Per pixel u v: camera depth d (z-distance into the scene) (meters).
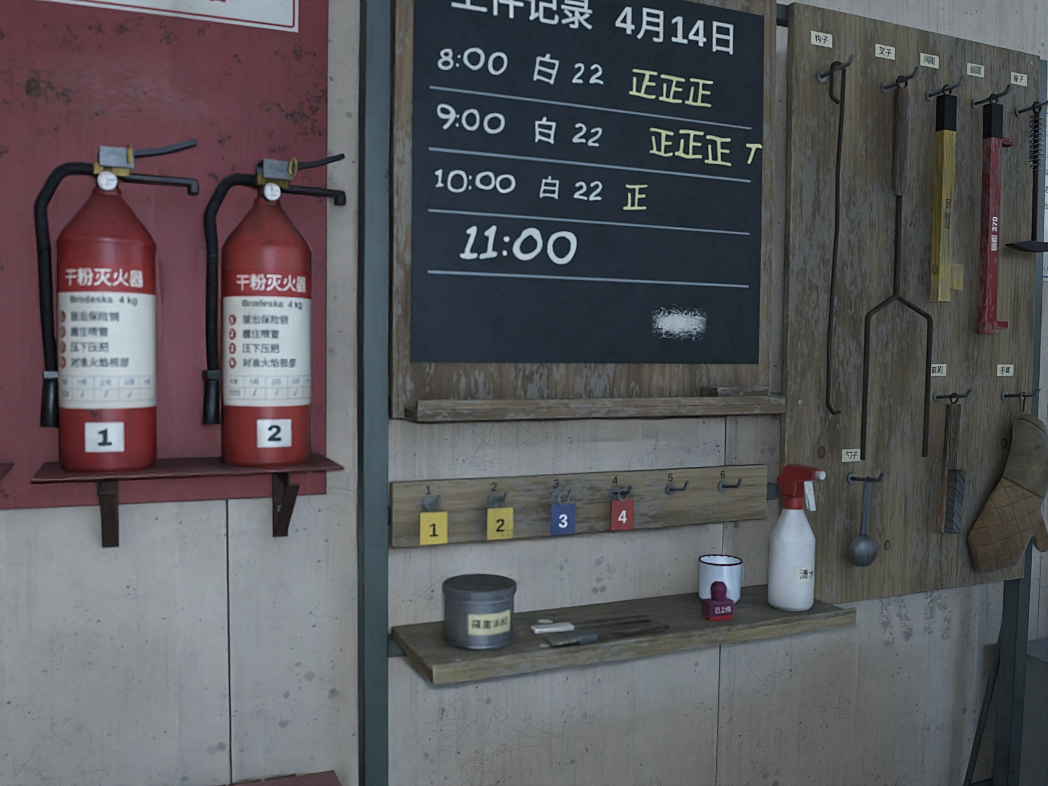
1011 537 1.861
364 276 1.384
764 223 1.648
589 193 1.505
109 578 1.424
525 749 1.724
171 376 1.429
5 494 1.344
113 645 1.430
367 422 1.397
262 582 1.517
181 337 1.432
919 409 1.822
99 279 1.238
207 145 1.433
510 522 1.453
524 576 1.705
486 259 1.440
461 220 1.421
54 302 1.358
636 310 1.550
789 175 1.675
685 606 1.557
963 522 1.887
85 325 1.239
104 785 1.434
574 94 1.486
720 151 1.601
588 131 1.499
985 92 1.855
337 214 1.536
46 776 1.400
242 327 1.329
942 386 1.844
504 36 1.433
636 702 1.815
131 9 1.378
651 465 1.801
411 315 1.398
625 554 1.788
